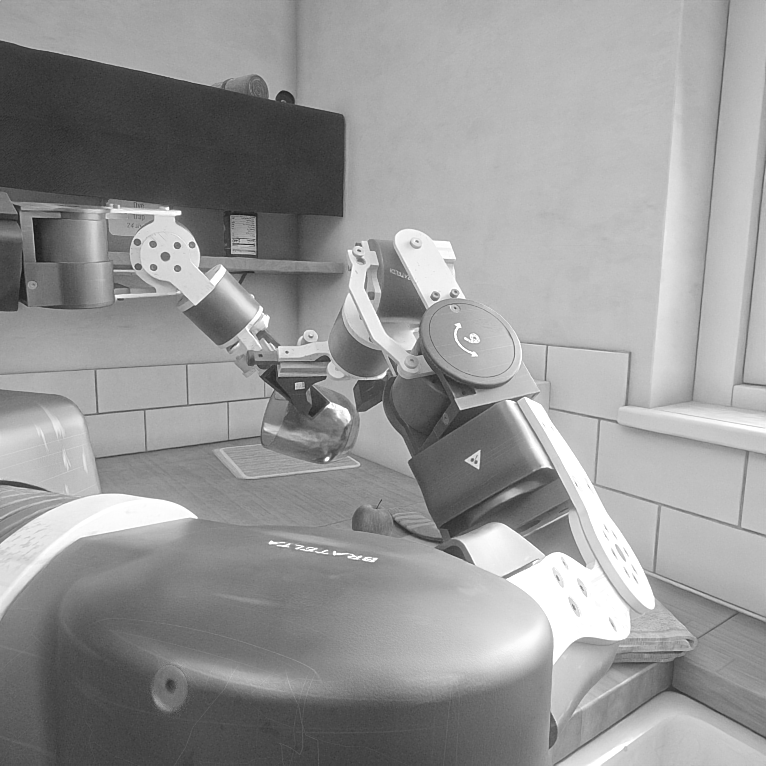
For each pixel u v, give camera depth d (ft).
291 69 4.945
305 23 4.809
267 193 4.130
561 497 1.044
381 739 0.292
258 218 4.943
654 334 2.665
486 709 0.321
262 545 0.466
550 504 1.052
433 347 1.119
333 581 0.380
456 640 0.338
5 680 0.366
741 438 2.309
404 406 1.260
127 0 4.186
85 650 0.328
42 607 0.395
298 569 0.402
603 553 0.945
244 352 5.021
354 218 4.457
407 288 1.290
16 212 1.401
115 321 4.406
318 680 0.292
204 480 3.968
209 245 4.737
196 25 4.472
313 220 4.931
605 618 0.822
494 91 3.294
